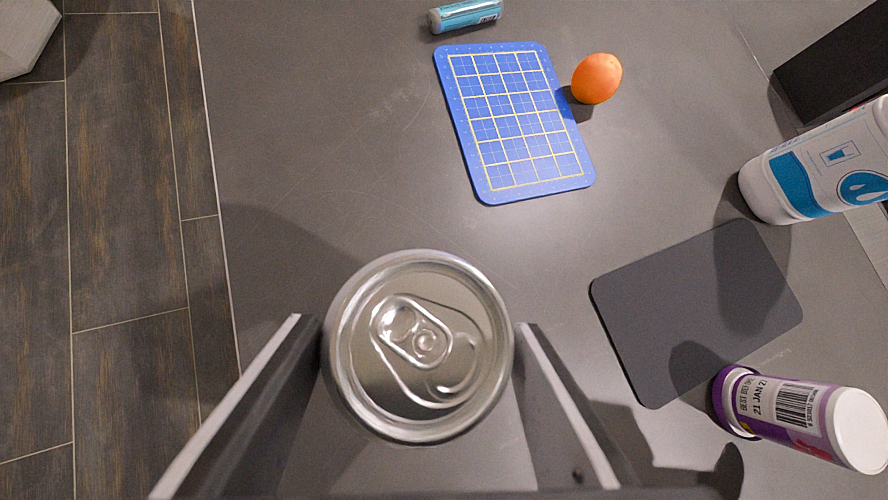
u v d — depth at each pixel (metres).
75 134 1.068
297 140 0.265
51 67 1.109
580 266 0.289
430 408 0.092
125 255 1.006
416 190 0.275
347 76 0.291
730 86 0.403
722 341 0.296
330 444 0.213
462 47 0.324
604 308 0.279
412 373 0.093
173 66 1.201
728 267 0.321
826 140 0.278
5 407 0.856
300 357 0.084
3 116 1.038
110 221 1.022
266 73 0.275
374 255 0.253
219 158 0.248
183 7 1.273
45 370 0.893
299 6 0.300
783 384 0.243
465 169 0.291
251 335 0.221
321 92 0.281
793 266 0.344
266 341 0.221
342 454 0.213
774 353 0.308
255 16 0.288
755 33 0.446
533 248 0.284
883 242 0.385
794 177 0.303
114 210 1.033
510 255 0.278
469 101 0.308
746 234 0.338
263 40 0.283
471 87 0.313
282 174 0.255
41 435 0.856
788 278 0.338
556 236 0.292
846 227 0.378
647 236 0.314
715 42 0.421
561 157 0.313
